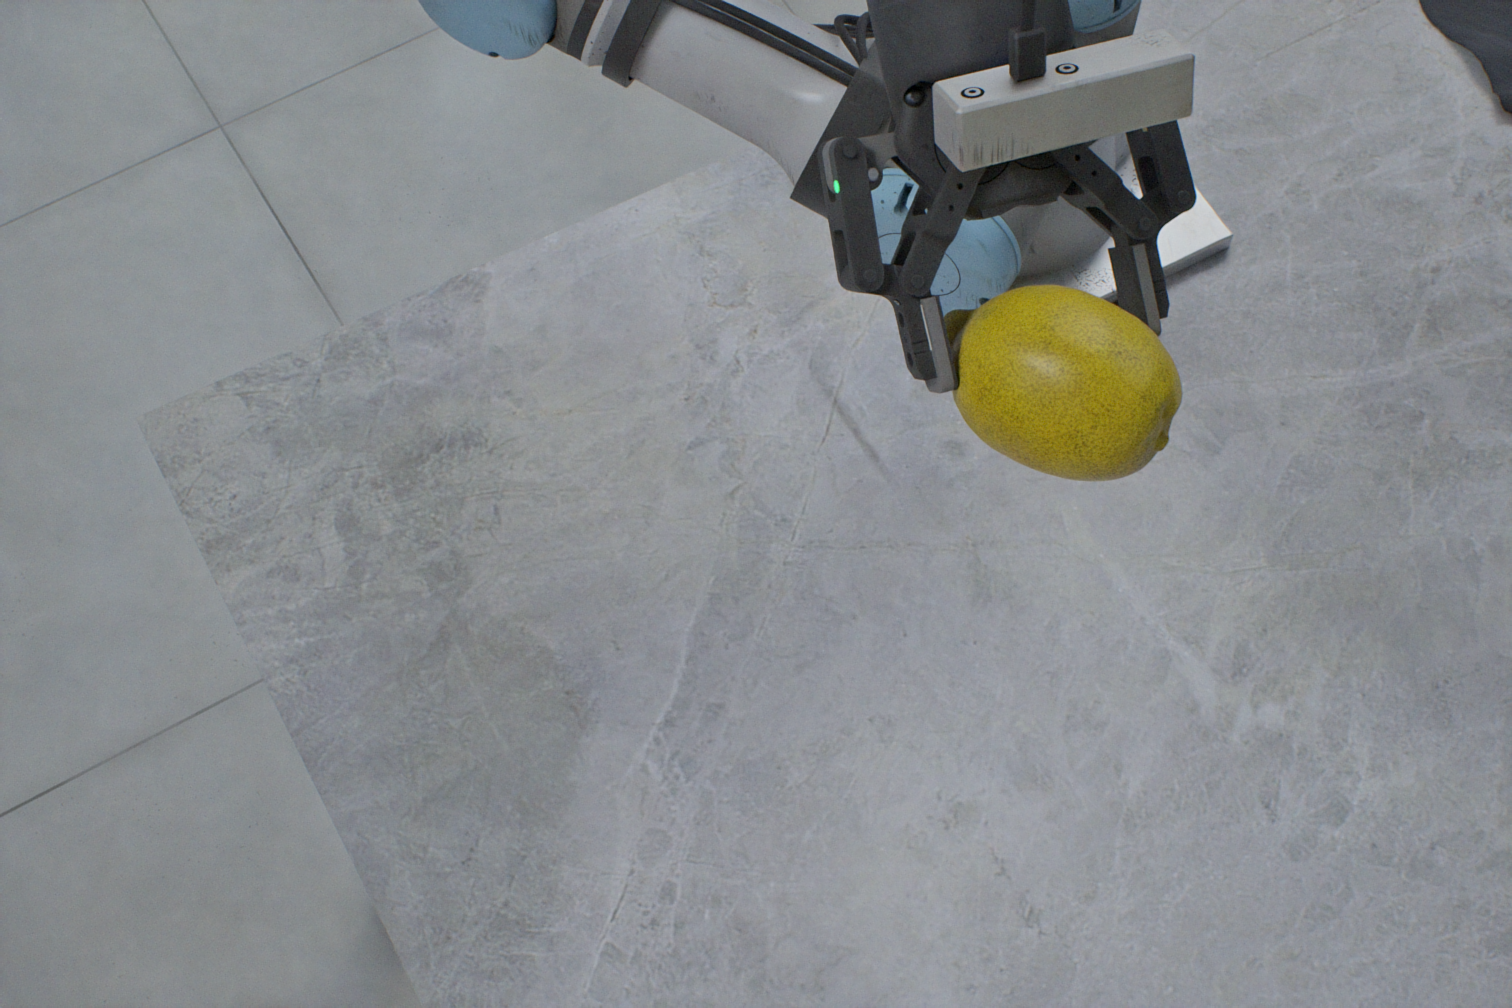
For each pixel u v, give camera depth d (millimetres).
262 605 1172
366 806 1122
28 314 2261
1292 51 1340
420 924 1095
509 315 1254
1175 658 1160
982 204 859
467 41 1092
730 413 1225
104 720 2061
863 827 1118
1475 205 1290
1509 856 1112
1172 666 1158
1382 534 1193
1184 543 1190
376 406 1227
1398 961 1088
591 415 1225
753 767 1132
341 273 2284
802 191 1076
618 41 1061
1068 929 1095
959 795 1126
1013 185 861
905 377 1236
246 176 2338
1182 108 794
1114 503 1201
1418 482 1207
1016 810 1122
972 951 1089
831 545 1189
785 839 1115
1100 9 1084
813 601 1174
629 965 1086
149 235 2304
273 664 1157
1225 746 1138
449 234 2306
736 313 1255
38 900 1984
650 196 1291
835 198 862
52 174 2339
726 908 1099
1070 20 848
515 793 1125
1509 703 1149
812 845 1114
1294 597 1176
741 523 1195
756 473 1209
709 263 1270
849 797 1125
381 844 1113
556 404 1228
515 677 1154
